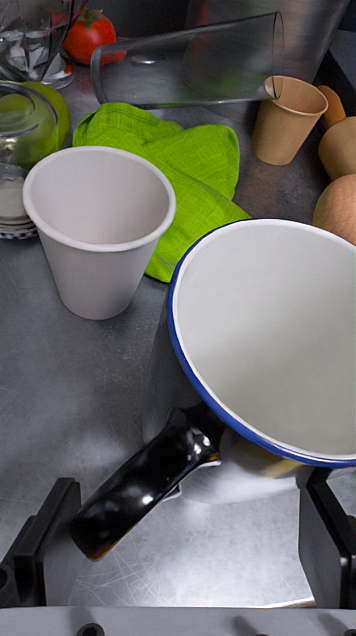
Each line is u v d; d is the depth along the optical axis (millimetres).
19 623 70
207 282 161
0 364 250
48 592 107
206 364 224
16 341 260
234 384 233
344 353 166
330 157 386
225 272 161
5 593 94
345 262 149
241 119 438
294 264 160
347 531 108
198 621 69
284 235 149
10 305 273
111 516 103
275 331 192
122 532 103
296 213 376
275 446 100
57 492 130
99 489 106
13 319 267
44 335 265
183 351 109
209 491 156
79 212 263
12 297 276
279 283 170
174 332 112
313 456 100
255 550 219
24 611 72
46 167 223
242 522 226
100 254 203
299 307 175
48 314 274
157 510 221
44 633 67
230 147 373
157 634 67
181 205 312
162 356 123
